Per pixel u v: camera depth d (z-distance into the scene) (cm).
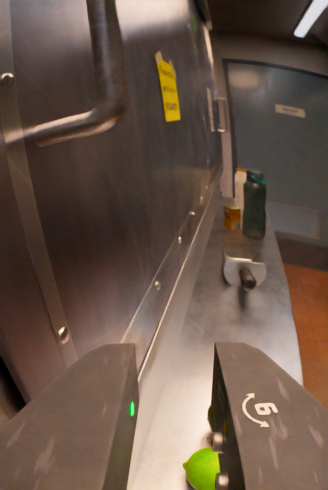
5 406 12.9
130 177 19.9
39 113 8.7
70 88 9.7
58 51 7.2
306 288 235.9
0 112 6.7
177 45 24.8
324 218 219.1
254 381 8.5
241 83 147.9
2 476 5.9
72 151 12.1
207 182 66.5
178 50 25.8
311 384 163.0
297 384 8.2
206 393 50.8
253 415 7.2
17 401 13.8
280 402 7.6
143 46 15.0
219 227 105.1
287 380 8.4
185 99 34.1
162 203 29.3
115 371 9.3
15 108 7.3
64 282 14.4
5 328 10.8
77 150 12.5
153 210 26.6
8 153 8.2
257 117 170.6
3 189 8.7
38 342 13.1
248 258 84.7
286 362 53.8
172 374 54.5
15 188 9.3
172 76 25.1
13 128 7.8
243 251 88.4
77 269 15.4
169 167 30.1
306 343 187.6
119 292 21.7
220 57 130.4
